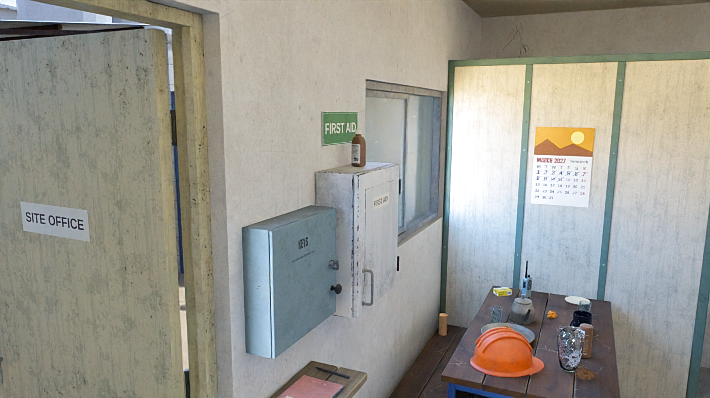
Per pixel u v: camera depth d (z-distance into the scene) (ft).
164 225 4.313
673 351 9.675
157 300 4.477
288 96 5.109
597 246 9.936
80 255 4.846
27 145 4.949
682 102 9.019
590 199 9.859
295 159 5.322
